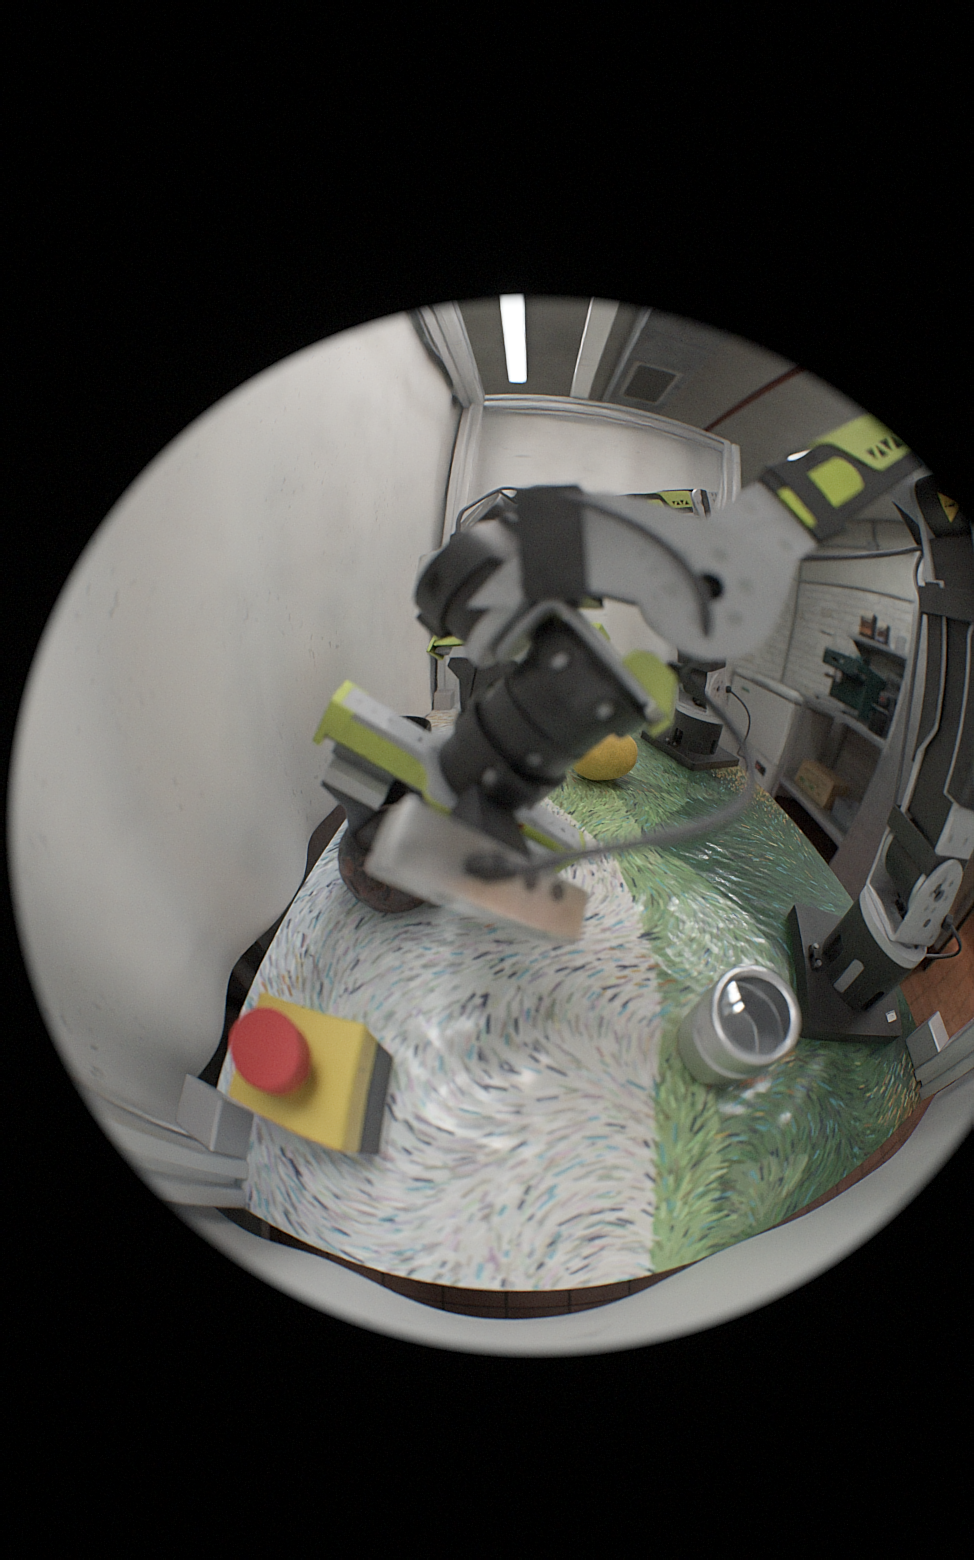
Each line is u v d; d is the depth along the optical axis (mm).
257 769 190
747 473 1121
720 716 123
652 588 94
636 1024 190
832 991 177
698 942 246
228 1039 570
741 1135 114
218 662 124
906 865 126
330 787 172
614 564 93
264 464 65
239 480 54
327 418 75
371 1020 174
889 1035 123
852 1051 138
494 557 109
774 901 285
